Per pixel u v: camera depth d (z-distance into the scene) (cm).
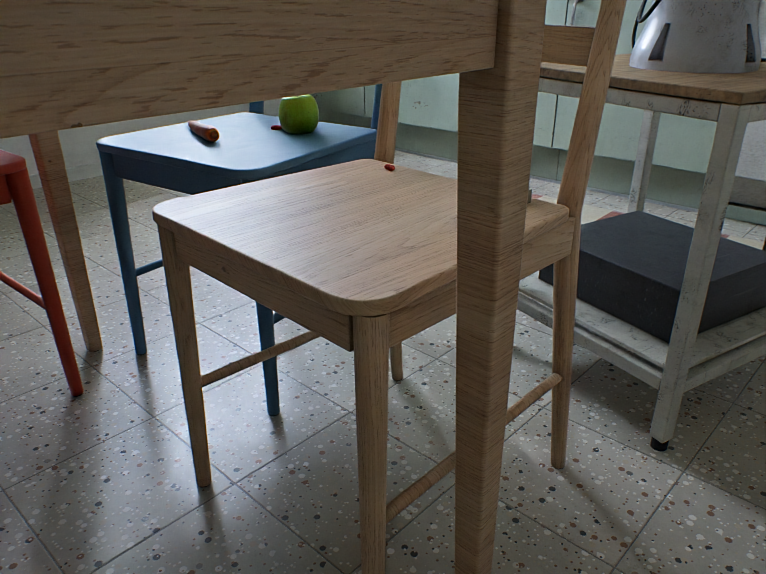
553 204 78.2
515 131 46.5
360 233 69.0
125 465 101.3
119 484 97.4
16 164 98.9
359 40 34.5
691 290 91.7
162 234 78.9
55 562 84.1
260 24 29.7
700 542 86.7
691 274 91.1
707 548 85.8
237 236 68.2
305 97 115.2
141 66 26.1
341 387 121.1
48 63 23.5
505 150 46.3
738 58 97.3
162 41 26.5
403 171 92.9
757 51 99.2
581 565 83.4
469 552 65.4
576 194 78.0
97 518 91.1
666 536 87.7
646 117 138.3
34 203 103.6
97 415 113.4
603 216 211.9
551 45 79.4
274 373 109.5
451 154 281.2
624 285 111.4
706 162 203.7
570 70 102.1
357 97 300.9
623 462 101.5
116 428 110.0
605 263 114.1
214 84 28.8
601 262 114.8
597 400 117.1
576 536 87.8
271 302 66.2
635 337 108.4
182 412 114.1
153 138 114.6
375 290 55.7
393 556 84.8
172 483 97.5
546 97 234.6
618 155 222.8
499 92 44.7
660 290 105.2
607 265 113.8
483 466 59.6
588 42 74.8
